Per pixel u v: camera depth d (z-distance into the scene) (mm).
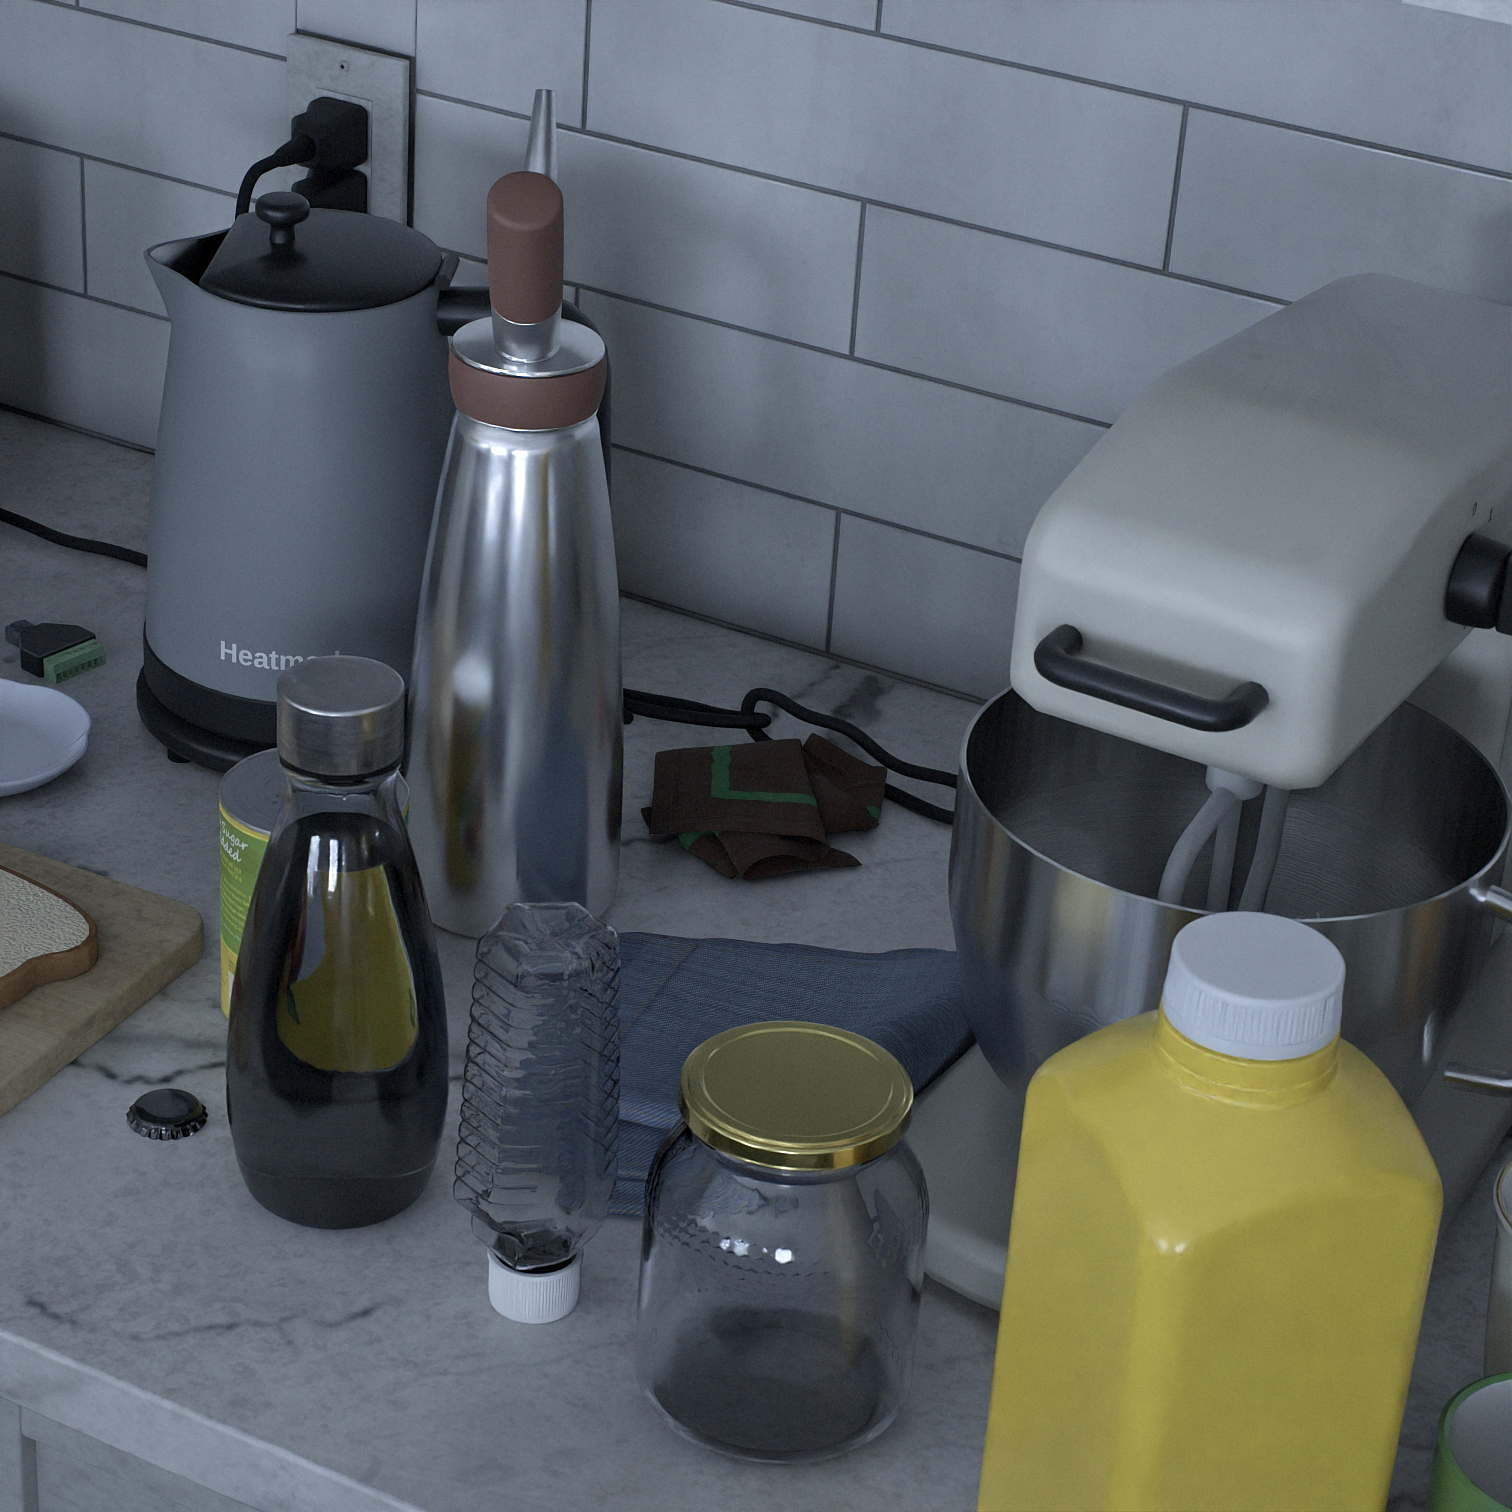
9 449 1938
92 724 1675
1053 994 1251
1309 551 1172
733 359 1737
